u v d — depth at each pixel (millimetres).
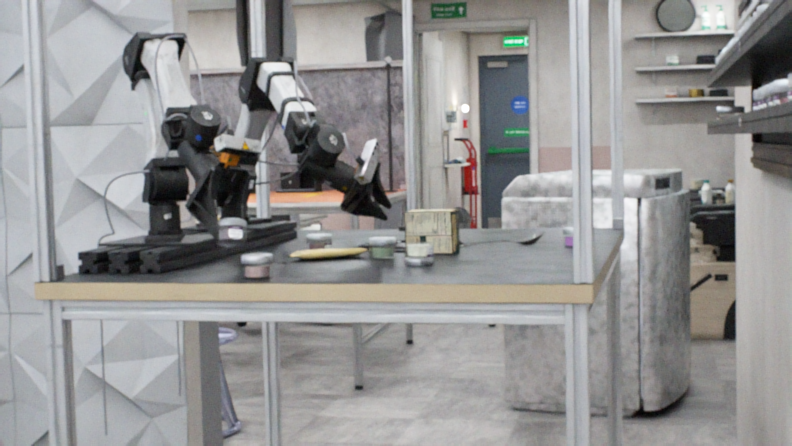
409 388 5459
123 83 3333
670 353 4825
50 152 2097
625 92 9583
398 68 6618
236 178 2180
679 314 4932
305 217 8906
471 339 6763
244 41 7078
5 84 3401
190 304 2041
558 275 2003
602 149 9653
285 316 2003
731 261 6597
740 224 3139
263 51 3199
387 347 6568
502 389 5385
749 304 2863
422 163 10103
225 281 2037
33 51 2066
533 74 9716
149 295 2046
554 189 4833
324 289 1974
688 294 5134
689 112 9488
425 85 10109
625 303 4735
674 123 9519
